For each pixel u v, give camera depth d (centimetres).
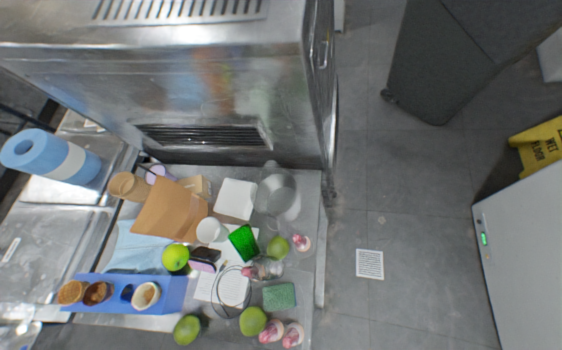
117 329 177.3
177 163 121.0
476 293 149.3
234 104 70.6
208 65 58.5
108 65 63.5
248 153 100.2
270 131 82.0
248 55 53.8
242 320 77.2
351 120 203.8
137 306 77.4
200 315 86.1
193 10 56.7
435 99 167.3
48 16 64.3
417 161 181.9
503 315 132.9
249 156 103.5
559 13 100.1
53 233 104.5
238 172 103.6
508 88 190.5
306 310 80.9
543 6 100.1
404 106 193.1
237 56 54.5
